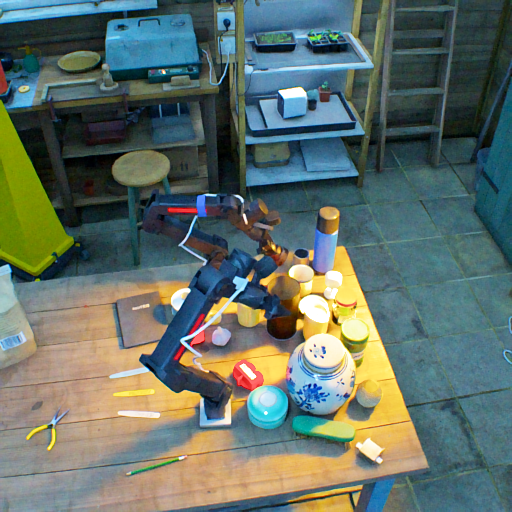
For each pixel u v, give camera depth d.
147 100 2.997
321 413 1.637
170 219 1.902
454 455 2.418
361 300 2.001
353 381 1.608
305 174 3.679
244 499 1.496
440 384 2.681
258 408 1.614
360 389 1.665
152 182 2.898
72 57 3.231
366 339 1.713
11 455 1.570
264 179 3.639
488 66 3.820
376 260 3.280
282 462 1.571
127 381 1.758
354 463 1.567
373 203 3.649
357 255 3.309
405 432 1.635
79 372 1.779
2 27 3.124
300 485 1.522
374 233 3.444
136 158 3.031
